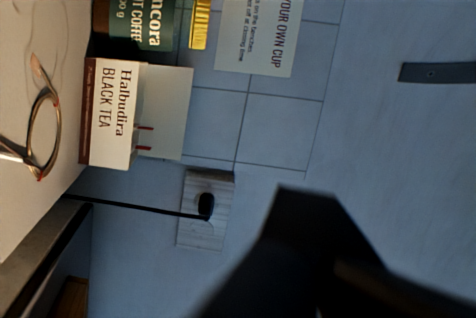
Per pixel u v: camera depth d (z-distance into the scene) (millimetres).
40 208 395
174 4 432
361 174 549
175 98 529
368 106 516
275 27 501
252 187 593
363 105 517
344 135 537
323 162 557
